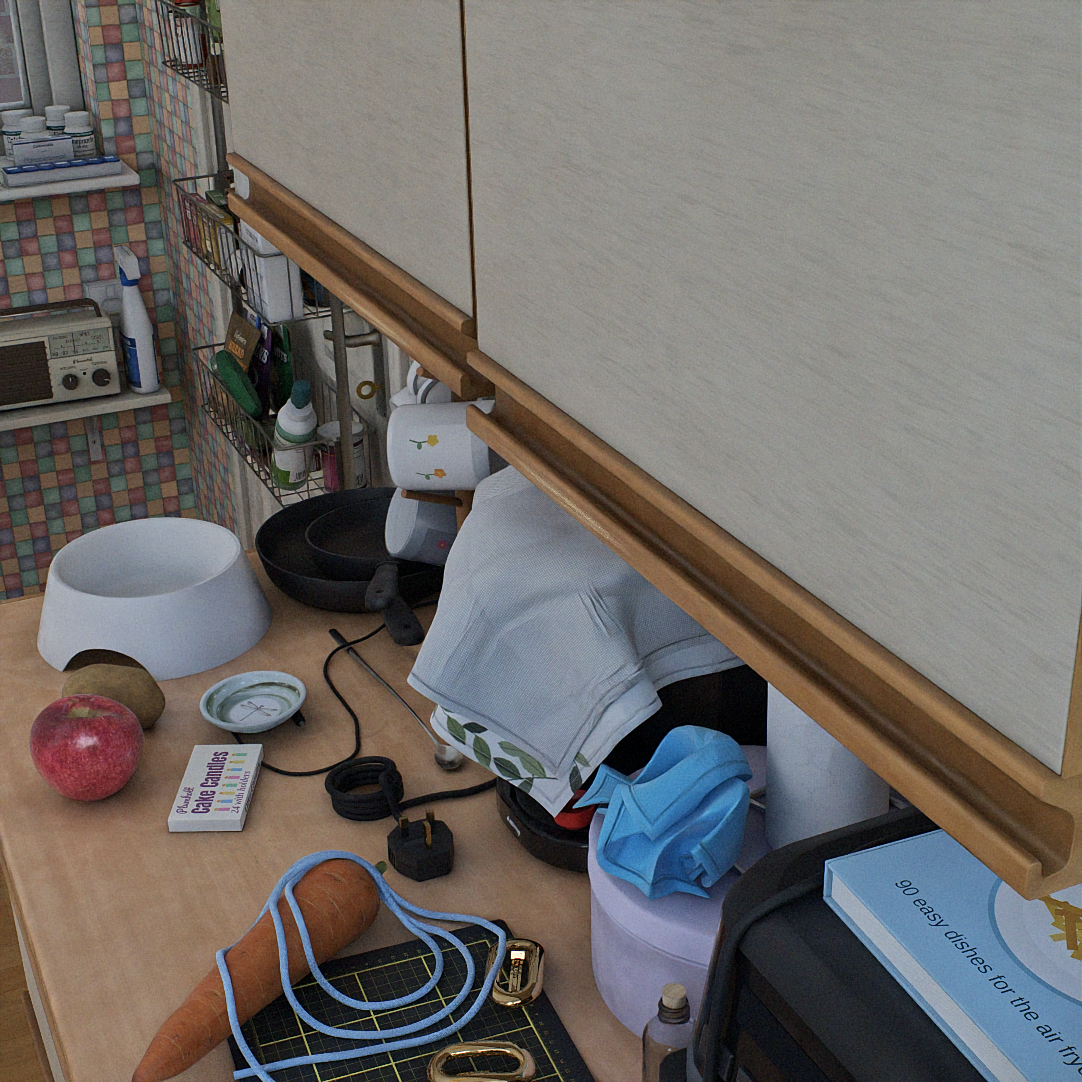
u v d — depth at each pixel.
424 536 1.648
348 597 1.717
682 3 0.680
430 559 1.672
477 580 1.236
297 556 1.860
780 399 0.672
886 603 0.632
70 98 3.227
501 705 1.270
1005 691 0.576
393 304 1.112
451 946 1.254
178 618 1.626
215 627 1.649
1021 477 0.545
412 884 1.329
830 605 0.669
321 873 1.247
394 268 1.059
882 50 0.567
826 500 0.656
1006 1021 0.674
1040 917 0.732
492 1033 1.168
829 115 0.602
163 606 1.620
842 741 0.664
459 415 1.524
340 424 2.163
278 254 2.068
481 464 1.515
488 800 1.432
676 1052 0.861
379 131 1.042
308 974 1.229
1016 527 0.553
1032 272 0.521
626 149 0.749
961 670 0.597
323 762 1.491
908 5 0.550
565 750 1.279
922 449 0.592
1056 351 0.518
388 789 1.394
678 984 1.063
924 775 0.619
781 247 0.649
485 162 0.899
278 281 2.091
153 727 1.551
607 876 1.150
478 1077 1.105
